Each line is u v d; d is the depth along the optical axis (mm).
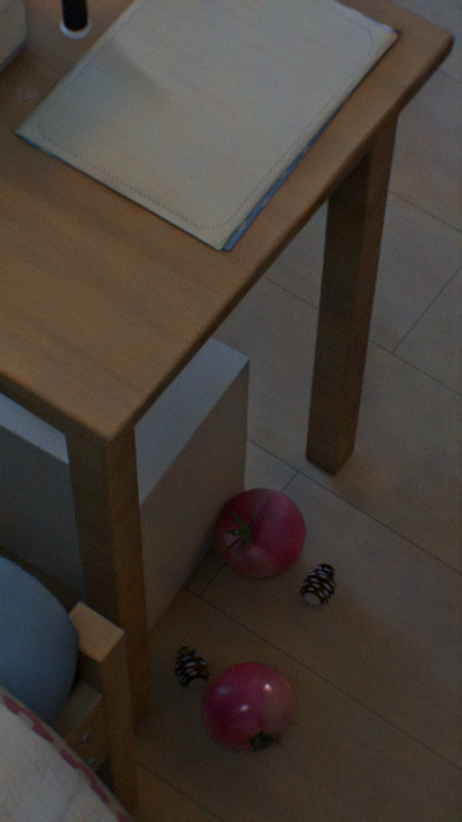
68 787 1599
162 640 2268
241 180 1657
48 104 1691
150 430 2035
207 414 2045
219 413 2079
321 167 1669
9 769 1567
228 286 1614
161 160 1666
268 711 2134
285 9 1741
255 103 1694
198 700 2235
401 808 2180
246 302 2478
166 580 2226
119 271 1620
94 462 1673
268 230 1639
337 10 1741
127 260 1625
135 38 1725
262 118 1687
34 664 1707
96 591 1915
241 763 2202
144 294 1610
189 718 2225
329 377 2189
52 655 1719
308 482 2363
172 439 2031
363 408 2410
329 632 2275
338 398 2212
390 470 2372
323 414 2263
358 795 2186
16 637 1698
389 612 2287
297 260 2507
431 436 2393
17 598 1712
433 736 2218
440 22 2685
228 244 1631
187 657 2220
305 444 2387
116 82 1703
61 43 1727
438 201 2551
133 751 2032
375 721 2226
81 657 1784
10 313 1600
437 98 2627
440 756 2208
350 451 2366
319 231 2528
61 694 1770
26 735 1587
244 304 2477
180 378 2064
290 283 2491
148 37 1725
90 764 1909
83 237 1635
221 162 1665
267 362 2438
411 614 2286
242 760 2203
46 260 1624
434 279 2496
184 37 1726
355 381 2210
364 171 1850
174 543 2178
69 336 1591
